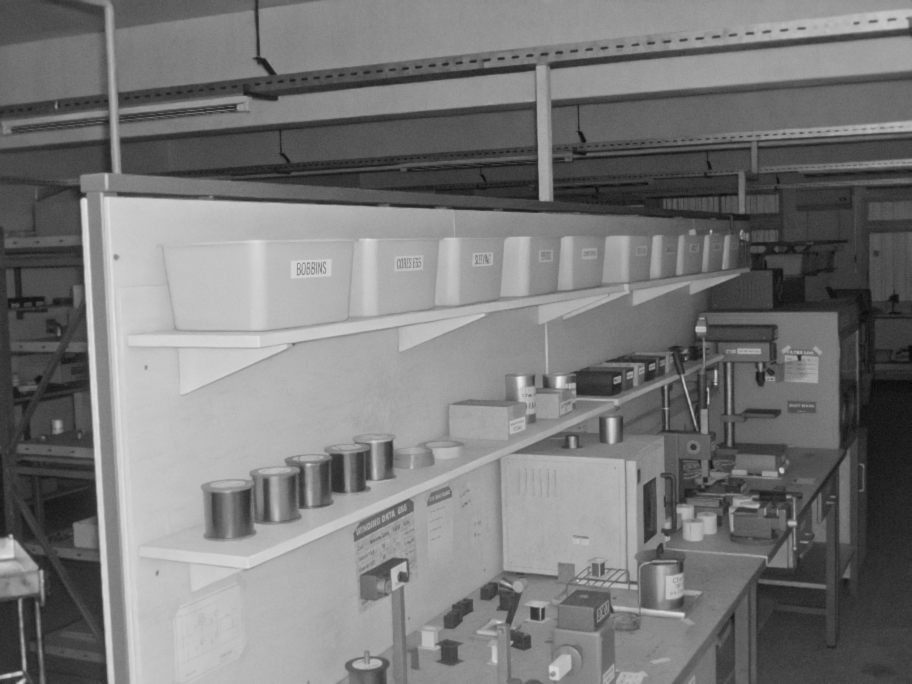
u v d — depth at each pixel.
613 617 2.933
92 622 4.997
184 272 1.975
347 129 9.927
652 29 5.211
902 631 5.443
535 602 2.987
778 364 5.346
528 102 5.515
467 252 2.604
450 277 2.568
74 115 4.644
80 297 5.005
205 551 1.937
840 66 4.887
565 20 5.378
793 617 5.704
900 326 14.888
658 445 3.419
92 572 6.909
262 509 2.122
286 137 10.191
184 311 1.989
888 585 6.170
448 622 2.923
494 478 3.369
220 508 2.001
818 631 5.487
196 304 1.974
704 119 8.646
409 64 3.933
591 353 4.141
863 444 6.377
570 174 12.815
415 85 5.728
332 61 5.914
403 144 9.715
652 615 2.971
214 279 1.947
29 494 8.459
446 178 13.450
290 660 2.416
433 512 3.012
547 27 5.417
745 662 3.469
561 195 14.845
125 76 6.477
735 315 5.411
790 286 12.987
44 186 9.368
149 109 4.487
